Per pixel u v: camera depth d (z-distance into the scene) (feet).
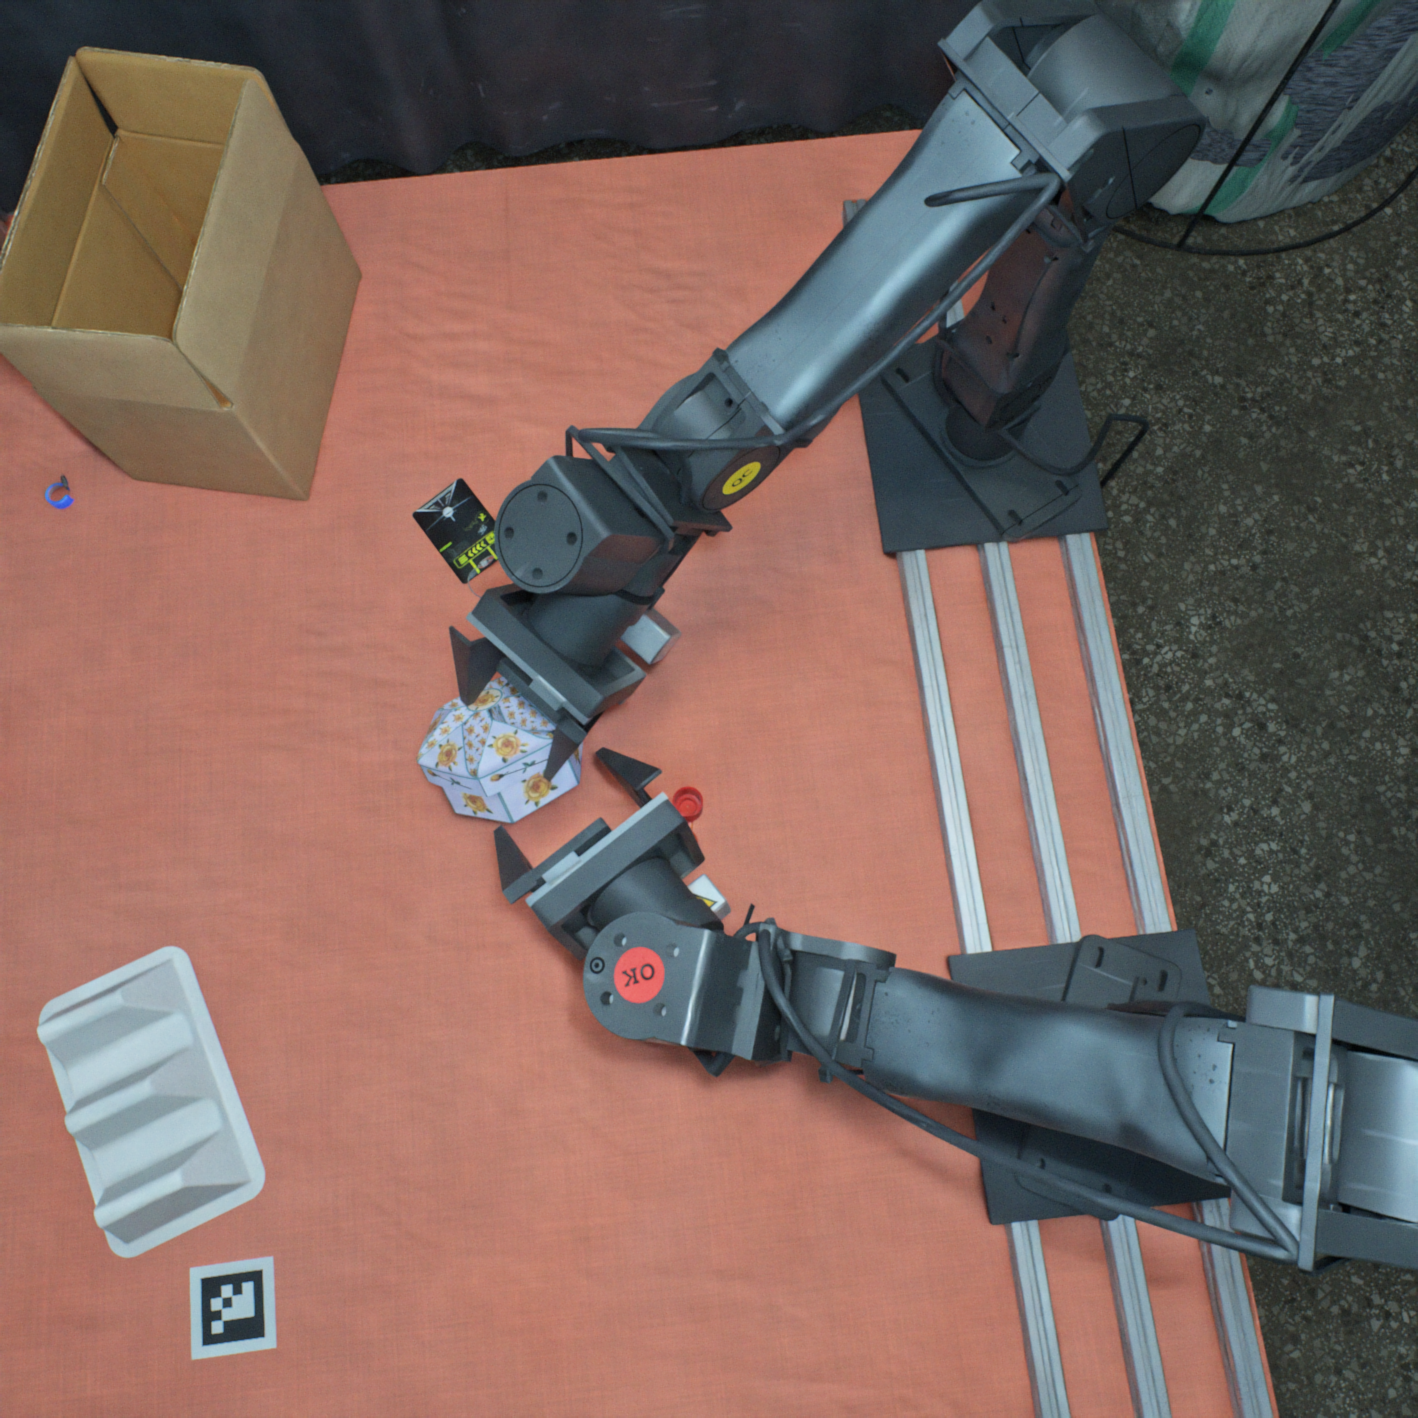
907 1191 2.625
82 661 2.959
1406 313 6.211
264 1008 2.736
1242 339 6.175
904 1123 2.663
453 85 3.150
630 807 2.855
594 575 1.915
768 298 3.221
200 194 2.970
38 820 2.854
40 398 3.152
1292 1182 1.267
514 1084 2.689
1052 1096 1.491
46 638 2.975
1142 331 6.190
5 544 3.043
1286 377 6.116
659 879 2.045
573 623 2.154
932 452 3.003
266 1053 2.709
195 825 2.849
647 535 1.936
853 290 1.778
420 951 2.768
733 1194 2.626
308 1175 2.640
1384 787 5.550
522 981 2.749
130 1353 2.548
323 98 3.105
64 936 2.781
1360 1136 1.367
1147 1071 1.405
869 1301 2.567
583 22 2.950
